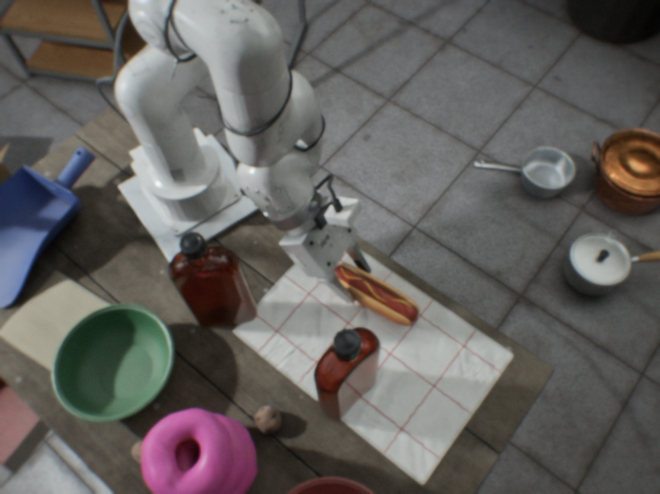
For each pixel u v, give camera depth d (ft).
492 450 2.538
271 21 1.775
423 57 7.398
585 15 7.344
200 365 2.755
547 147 6.313
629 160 6.002
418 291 2.916
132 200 3.184
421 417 2.610
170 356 2.596
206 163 2.973
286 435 2.588
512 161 6.561
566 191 6.347
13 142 6.864
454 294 5.774
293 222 2.479
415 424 2.595
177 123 2.580
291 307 2.889
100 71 7.112
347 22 7.750
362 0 7.963
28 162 6.710
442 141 6.723
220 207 3.126
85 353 2.732
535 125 6.812
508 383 2.680
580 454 5.006
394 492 2.463
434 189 6.396
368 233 6.140
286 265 3.007
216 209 3.109
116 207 3.208
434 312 2.859
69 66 7.169
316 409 2.642
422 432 2.578
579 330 5.560
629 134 6.140
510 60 7.341
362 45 7.528
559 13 7.756
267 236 3.095
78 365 2.696
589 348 5.470
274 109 1.972
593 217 6.177
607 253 5.443
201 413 2.135
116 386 2.703
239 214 3.123
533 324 5.601
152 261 3.036
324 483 2.327
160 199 2.925
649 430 5.089
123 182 3.290
